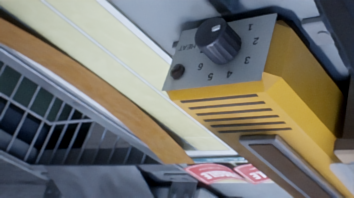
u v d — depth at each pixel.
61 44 0.429
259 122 0.338
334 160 0.367
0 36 0.424
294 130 0.337
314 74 0.337
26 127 0.827
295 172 0.387
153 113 0.513
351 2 0.073
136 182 0.691
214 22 0.311
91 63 0.447
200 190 0.673
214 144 0.550
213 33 0.305
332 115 0.353
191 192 0.675
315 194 0.421
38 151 0.828
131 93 0.483
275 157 0.369
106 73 0.458
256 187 0.657
